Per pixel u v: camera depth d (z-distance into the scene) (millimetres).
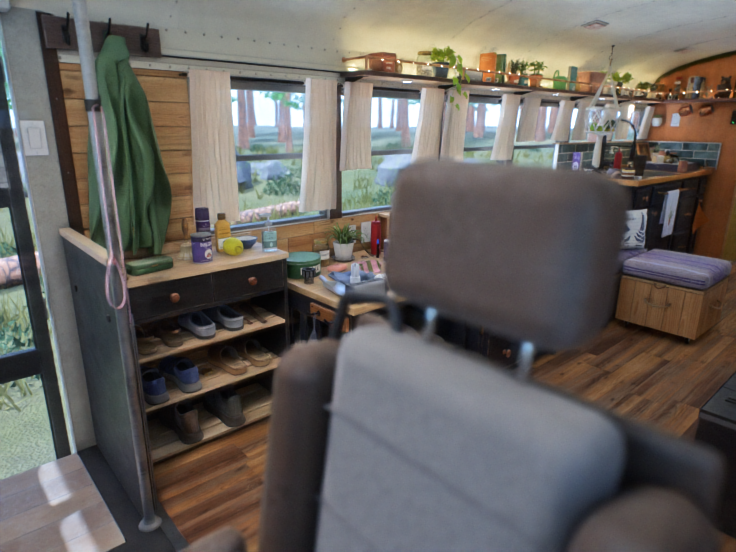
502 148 3479
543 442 409
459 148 3181
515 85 3189
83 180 1871
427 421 493
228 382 2113
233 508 1766
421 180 513
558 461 400
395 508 529
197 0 1948
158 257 1896
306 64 2375
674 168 4388
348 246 2593
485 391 463
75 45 1749
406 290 535
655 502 382
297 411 610
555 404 439
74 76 1783
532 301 424
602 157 4402
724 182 4638
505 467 430
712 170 4691
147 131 1931
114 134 1767
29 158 1747
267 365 2250
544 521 408
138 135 1838
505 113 3391
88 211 1904
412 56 2804
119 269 1415
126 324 1488
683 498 399
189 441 2051
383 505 542
